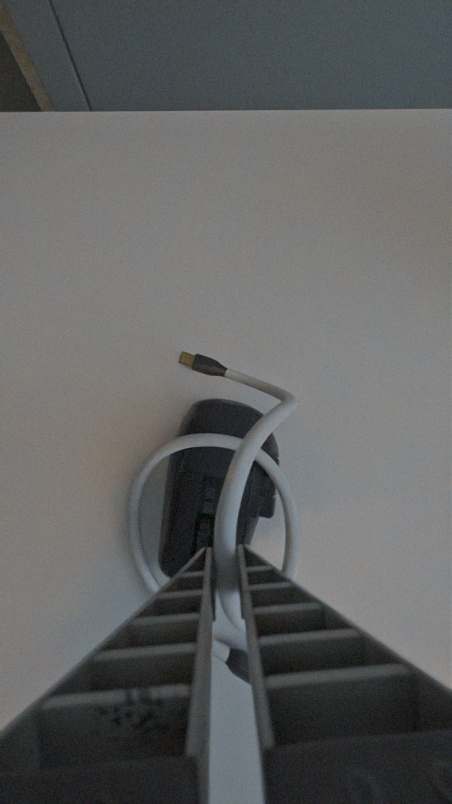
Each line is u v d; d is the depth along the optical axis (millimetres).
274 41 448
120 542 194
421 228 272
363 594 187
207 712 59
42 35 430
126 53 457
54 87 489
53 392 224
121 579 188
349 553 193
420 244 267
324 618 73
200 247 264
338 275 257
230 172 291
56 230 269
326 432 217
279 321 243
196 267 258
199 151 299
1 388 225
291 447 213
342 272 258
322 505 202
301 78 492
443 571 191
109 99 513
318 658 63
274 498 187
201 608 76
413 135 308
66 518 198
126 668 62
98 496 203
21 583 187
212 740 166
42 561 191
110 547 194
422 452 213
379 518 200
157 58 463
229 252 263
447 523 199
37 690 172
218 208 278
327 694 53
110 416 219
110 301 247
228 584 99
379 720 54
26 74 495
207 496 165
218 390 225
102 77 484
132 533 187
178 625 72
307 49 458
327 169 293
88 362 231
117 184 285
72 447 212
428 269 259
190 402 222
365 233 270
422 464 210
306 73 486
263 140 304
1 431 215
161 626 72
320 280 255
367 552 194
